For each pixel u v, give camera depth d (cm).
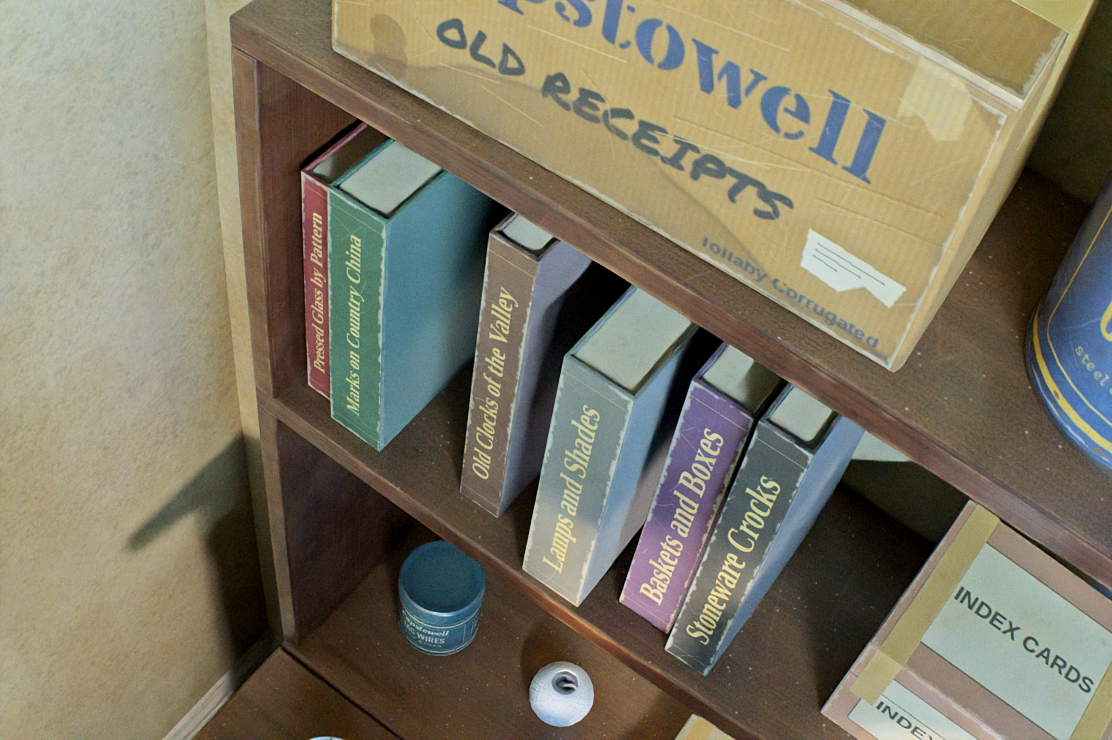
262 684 119.8
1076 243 54.9
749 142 53.8
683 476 72.8
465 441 84.4
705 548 76.9
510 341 74.6
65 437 119.3
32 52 88.7
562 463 75.3
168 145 109.7
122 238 111.1
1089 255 52.9
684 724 122.7
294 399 91.9
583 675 119.3
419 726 119.4
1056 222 65.1
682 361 72.0
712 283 59.4
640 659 83.3
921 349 58.6
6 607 124.5
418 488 88.9
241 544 166.0
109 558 138.3
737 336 59.2
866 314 56.0
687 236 59.5
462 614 118.2
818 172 52.7
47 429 116.0
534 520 81.2
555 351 79.2
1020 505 54.7
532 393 79.8
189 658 170.3
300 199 80.0
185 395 134.9
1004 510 55.5
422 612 117.6
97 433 123.8
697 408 68.4
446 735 119.2
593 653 126.1
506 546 87.1
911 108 47.9
